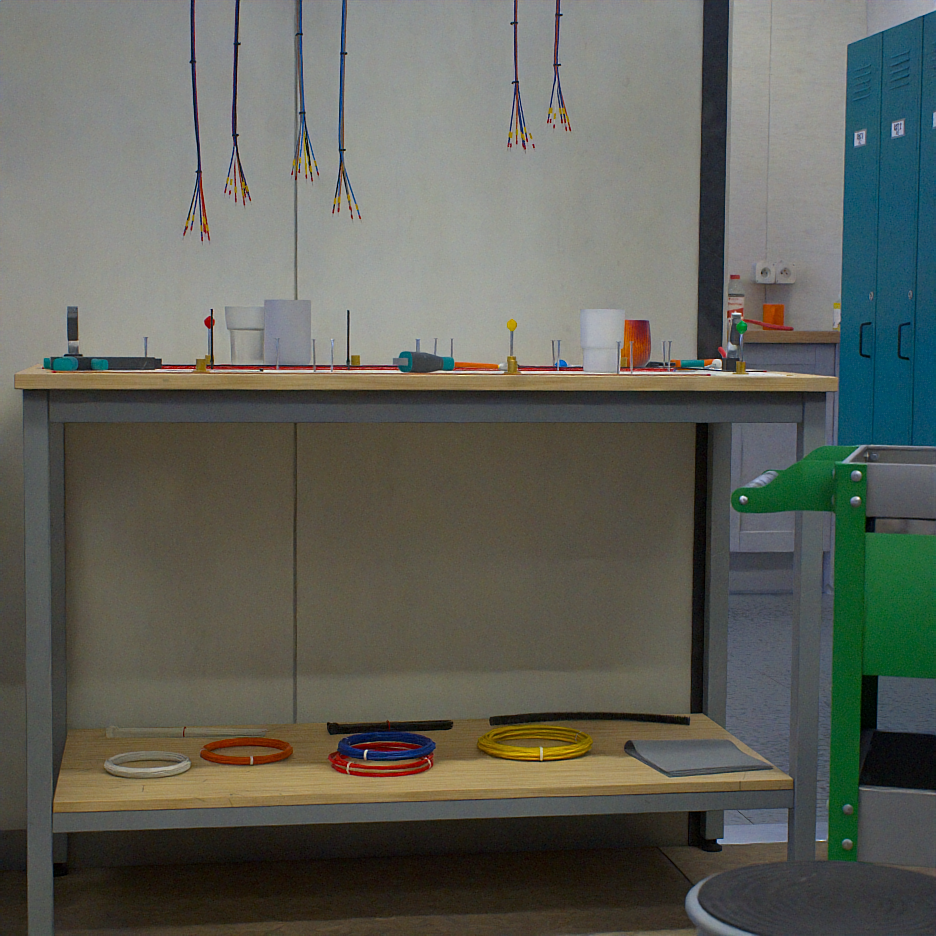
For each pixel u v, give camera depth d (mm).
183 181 3219
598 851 3411
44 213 3187
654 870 3296
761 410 2875
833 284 7165
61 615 3195
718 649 3386
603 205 3339
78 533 3238
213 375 2714
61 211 3191
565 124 3235
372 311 3288
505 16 3285
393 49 3258
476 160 3296
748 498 2268
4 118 3164
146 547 3258
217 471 3267
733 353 3123
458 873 3268
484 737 3120
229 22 3211
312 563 3306
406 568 3333
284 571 3299
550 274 3333
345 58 3247
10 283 3187
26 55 3162
